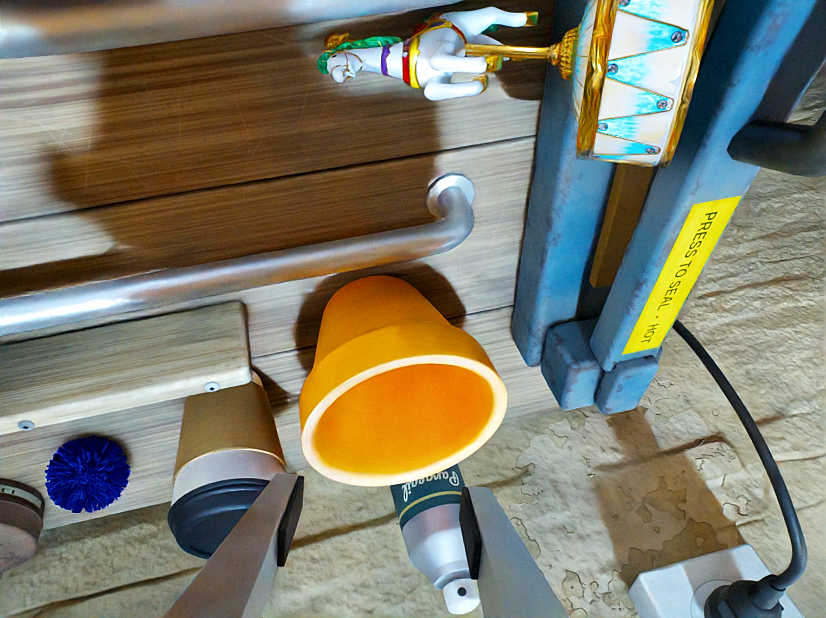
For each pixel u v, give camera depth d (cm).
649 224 26.4
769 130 20.3
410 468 34.8
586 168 29.3
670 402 53.4
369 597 42.5
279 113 27.4
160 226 30.0
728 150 22.0
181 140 27.2
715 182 23.4
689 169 23.1
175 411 39.8
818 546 44.0
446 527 35.4
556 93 28.0
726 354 56.7
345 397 35.6
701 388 54.2
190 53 24.8
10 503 39.5
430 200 32.3
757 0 18.6
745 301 61.6
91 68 24.3
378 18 25.6
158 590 43.1
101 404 29.6
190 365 30.8
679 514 45.5
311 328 37.4
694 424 51.7
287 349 38.2
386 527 46.0
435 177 31.8
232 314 33.3
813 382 54.1
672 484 47.2
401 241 29.0
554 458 49.3
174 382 30.1
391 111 28.6
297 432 44.6
